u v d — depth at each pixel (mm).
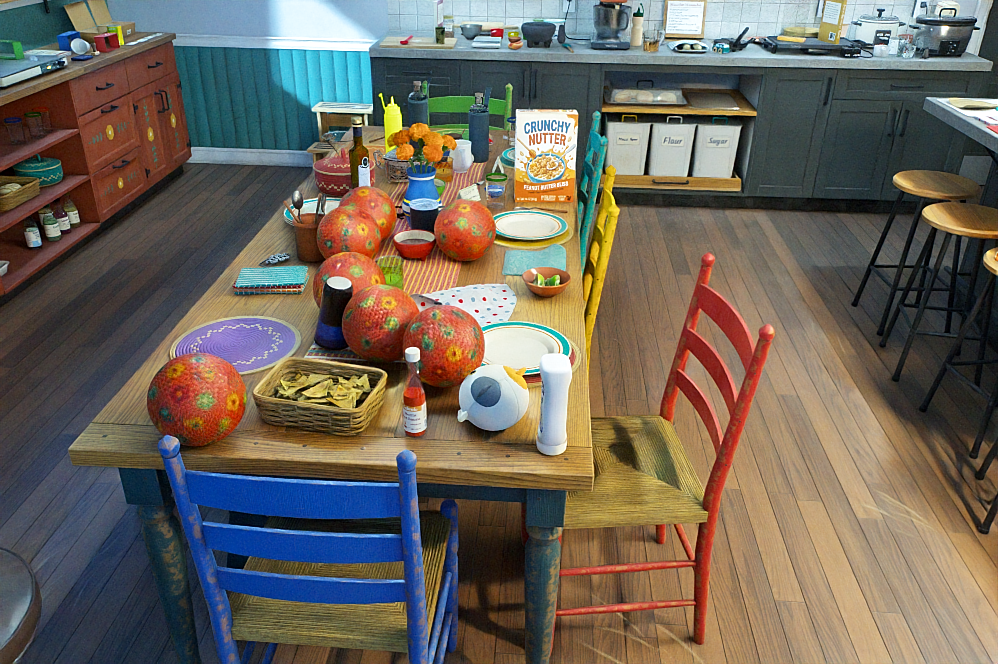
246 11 5335
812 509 2631
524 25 4788
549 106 4859
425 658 1603
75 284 4024
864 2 5067
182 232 4646
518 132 2784
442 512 1904
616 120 5348
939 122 4761
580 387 1822
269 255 2450
